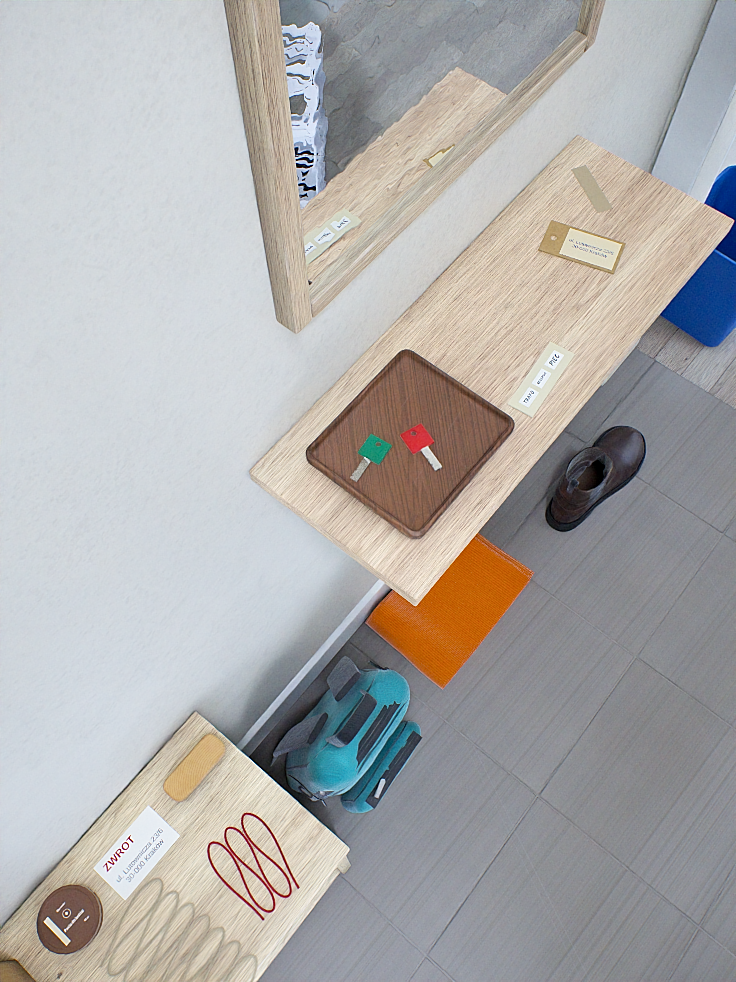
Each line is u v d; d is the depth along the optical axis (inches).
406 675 67.95
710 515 73.34
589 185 41.96
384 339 38.47
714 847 62.67
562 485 67.85
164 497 31.51
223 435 32.31
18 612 28.24
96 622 33.13
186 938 44.65
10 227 18.73
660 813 63.63
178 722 48.60
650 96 49.60
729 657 68.33
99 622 33.33
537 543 72.44
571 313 38.95
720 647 68.66
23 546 26.23
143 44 18.69
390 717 53.83
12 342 20.80
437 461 35.53
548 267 40.02
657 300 39.19
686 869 62.08
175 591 37.37
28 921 45.06
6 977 41.35
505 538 72.65
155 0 18.27
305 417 36.87
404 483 35.32
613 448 73.46
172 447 29.82
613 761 65.16
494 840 62.97
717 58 49.70
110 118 19.15
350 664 56.86
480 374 37.67
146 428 27.78
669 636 69.06
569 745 65.66
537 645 68.86
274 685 61.11
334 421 36.14
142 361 25.45
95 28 17.50
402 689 54.51
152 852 46.32
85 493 27.20
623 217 41.19
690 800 63.99
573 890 61.59
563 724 66.31
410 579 33.82
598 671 67.97
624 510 73.63
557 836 63.06
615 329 38.57
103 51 17.98
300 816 47.01
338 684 55.77
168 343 25.96
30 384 22.18
